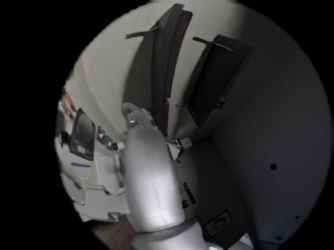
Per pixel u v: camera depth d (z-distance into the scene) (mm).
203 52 322
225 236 1033
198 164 1825
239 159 1632
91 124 204
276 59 361
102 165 263
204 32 195
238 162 1673
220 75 347
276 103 727
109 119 390
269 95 782
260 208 1123
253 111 1113
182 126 1075
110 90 252
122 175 468
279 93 630
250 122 1222
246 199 1557
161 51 120
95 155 224
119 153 569
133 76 284
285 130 698
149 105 527
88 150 164
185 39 220
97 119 290
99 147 285
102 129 330
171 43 110
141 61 239
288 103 556
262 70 561
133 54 182
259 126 1089
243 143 1461
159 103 279
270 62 428
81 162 104
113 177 334
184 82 494
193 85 551
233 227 1212
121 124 507
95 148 241
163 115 357
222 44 236
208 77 420
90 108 203
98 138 273
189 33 190
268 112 887
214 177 1792
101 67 114
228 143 1824
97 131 277
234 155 1741
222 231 1124
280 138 793
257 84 825
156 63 173
